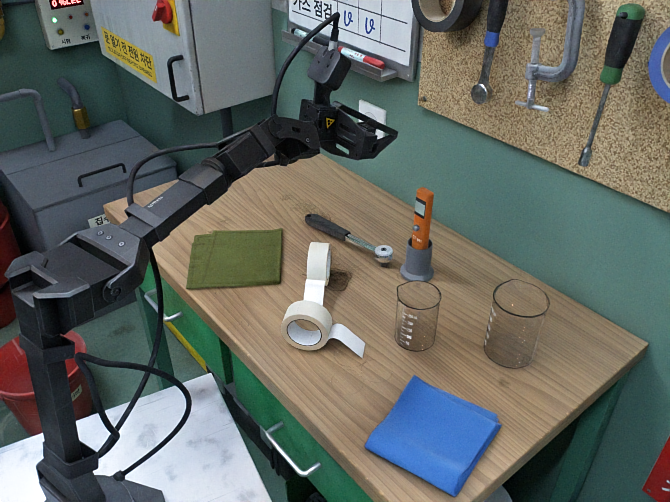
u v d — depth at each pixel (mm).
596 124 884
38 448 961
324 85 813
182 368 2151
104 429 991
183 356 2197
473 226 1245
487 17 963
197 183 725
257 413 1096
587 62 911
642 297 1001
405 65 1207
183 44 1422
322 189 1425
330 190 1422
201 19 1403
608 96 905
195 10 1383
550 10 926
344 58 804
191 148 792
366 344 1016
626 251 992
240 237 1260
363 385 944
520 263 1182
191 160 2269
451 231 1286
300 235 1273
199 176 732
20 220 2315
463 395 929
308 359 988
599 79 906
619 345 1016
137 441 973
